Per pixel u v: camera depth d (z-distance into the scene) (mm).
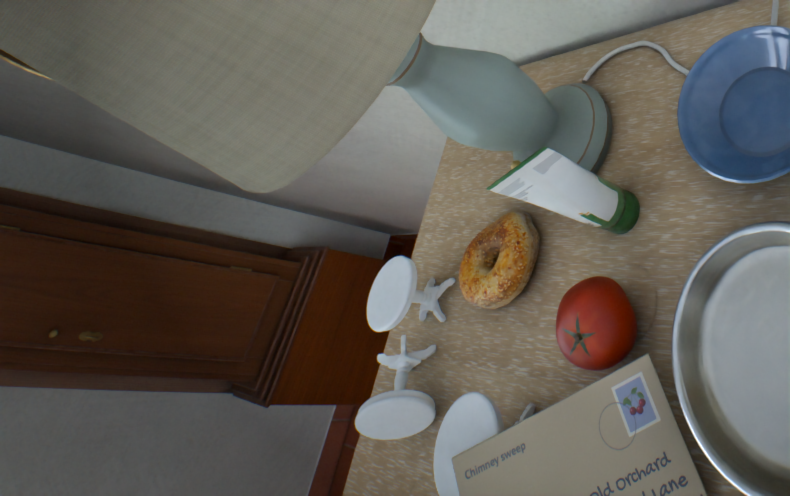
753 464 284
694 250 405
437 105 420
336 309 1678
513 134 456
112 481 1330
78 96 1002
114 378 1373
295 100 270
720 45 461
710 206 417
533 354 439
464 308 512
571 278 458
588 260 458
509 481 333
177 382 1477
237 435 1575
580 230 480
